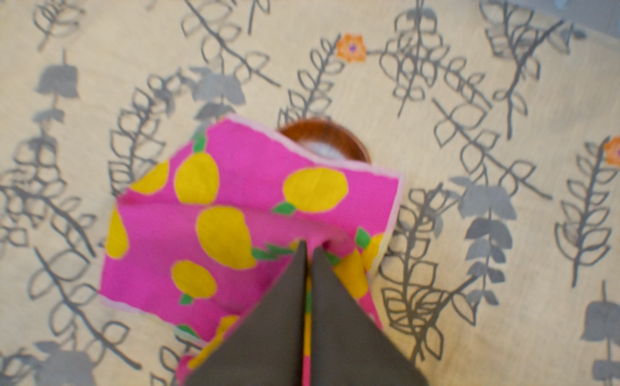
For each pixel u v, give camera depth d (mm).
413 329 217
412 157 236
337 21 254
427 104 243
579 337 216
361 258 188
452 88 245
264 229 155
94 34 252
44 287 221
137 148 237
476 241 227
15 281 222
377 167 202
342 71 247
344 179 204
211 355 84
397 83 246
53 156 236
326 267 121
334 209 198
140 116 241
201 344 213
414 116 242
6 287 221
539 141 239
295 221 151
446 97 244
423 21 254
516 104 243
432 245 226
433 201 231
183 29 253
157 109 242
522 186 233
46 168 235
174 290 210
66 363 213
